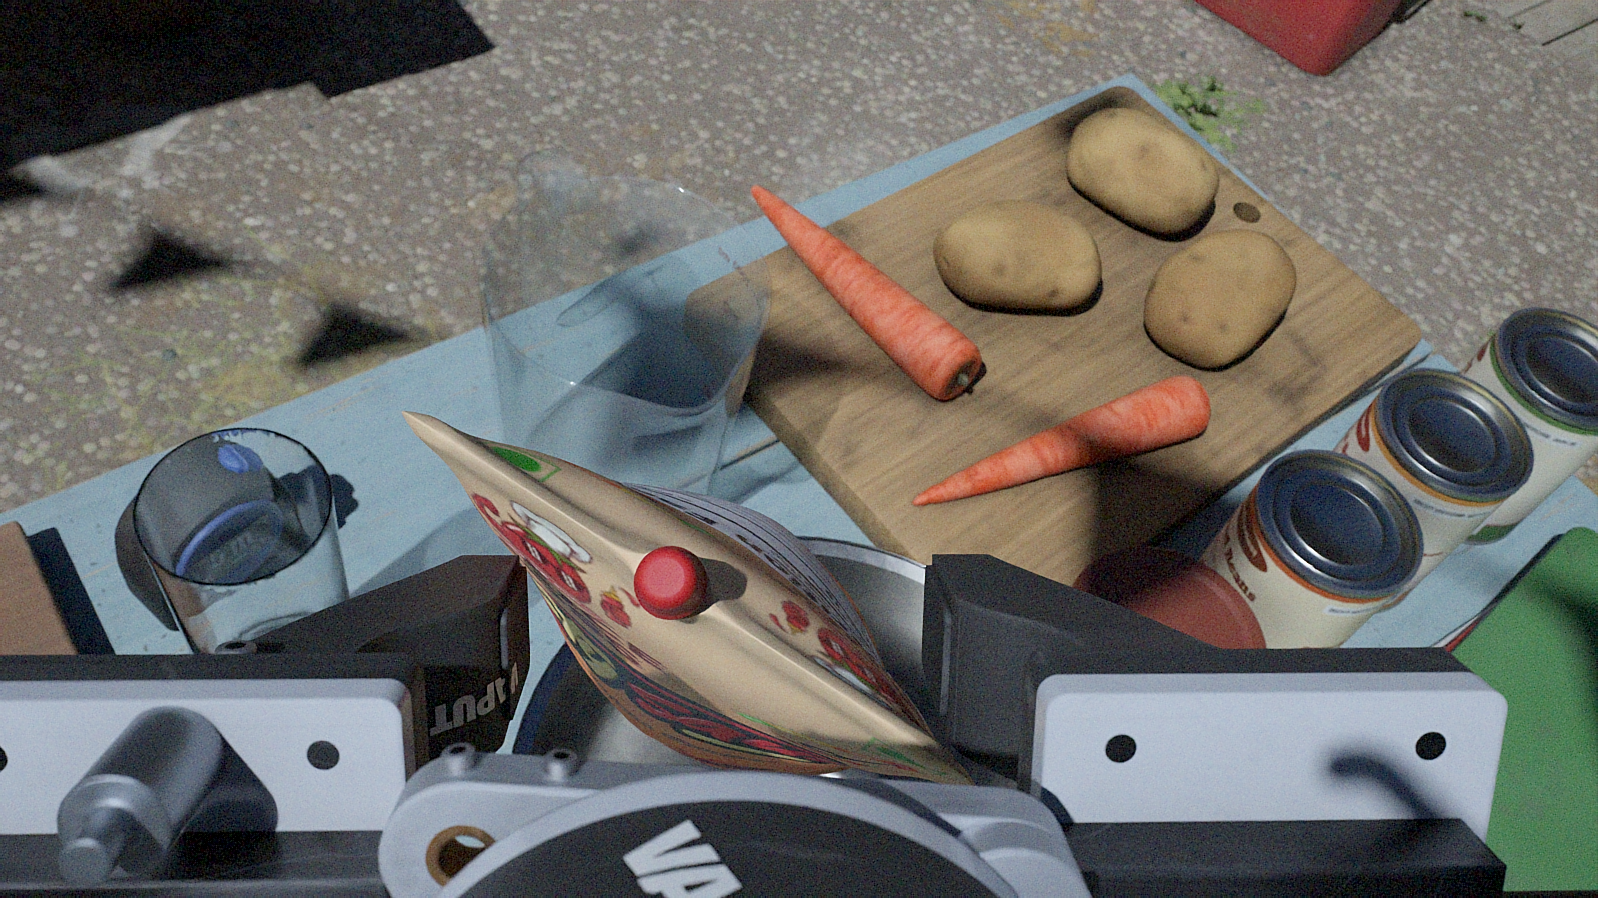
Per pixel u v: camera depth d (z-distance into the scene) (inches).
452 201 70.96
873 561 21.81
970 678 7.07
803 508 27.04
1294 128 85.42
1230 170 33.75
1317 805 5.06
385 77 75.53
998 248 28.09
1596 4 99.39
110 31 74.31
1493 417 25.68
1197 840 4.93
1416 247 80.63
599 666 9.75
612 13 81.70
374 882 4.63
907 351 27.52
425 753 5.23
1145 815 5.04
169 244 66.47
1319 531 23.47
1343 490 24.06
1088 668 5.12
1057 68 85.25
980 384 28.47
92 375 61.49
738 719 8.58
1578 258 82.34
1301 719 4.97
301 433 26.26
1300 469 24.22
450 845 4.34
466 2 80.11
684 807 3.76
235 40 75.40
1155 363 29.58
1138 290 30.80
